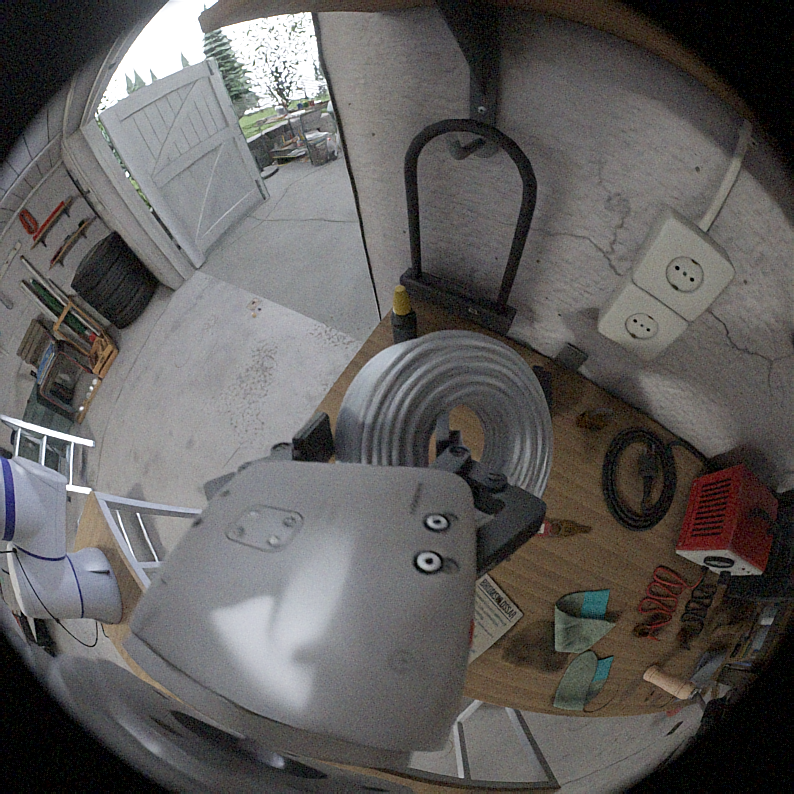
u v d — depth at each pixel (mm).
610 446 330
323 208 2044
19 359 897
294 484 97
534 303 337
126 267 1529
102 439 1397
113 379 1608
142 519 1150
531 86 109
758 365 134
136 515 1136
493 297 373
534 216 229
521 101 127
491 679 229
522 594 277
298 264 1755
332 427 387
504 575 291
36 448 1047
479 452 356
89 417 1501
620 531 287
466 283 377
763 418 154
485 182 225
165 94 634
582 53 53
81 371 1758
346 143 250
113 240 1299
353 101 189
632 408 352
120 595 301
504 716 640
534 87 109
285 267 1760
